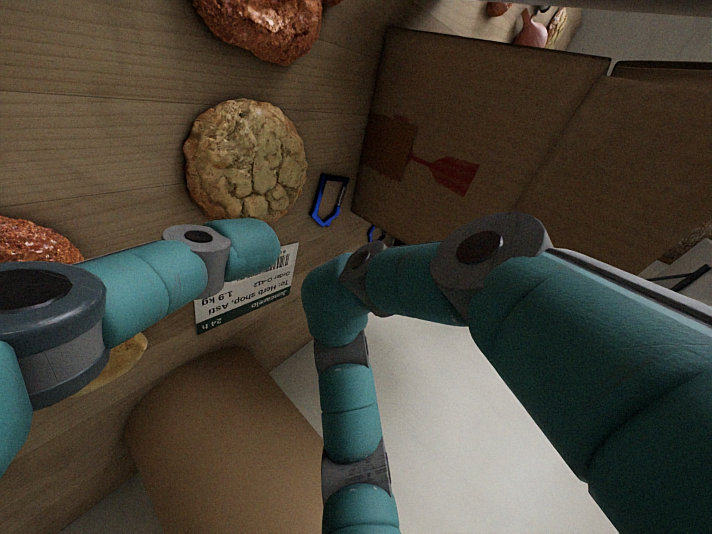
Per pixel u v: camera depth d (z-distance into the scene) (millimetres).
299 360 407
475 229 52
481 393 426
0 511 169
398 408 379
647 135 129
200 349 230
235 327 251
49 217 112
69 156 107
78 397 167
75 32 91
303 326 368
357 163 257
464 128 184
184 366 225
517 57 152
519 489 329
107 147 114
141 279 59
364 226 343
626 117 132
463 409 398
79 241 124
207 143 135
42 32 87
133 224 137
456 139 191
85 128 106
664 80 143
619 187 142
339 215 283
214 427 195
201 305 202
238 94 142
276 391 247
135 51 105
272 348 333
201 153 136
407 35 186
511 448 367
